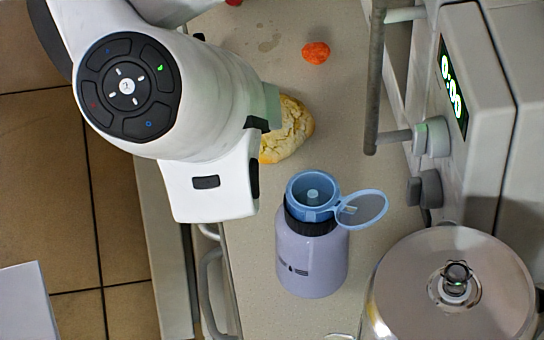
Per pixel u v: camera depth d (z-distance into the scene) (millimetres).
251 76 985
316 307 1183
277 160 1277
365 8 1362
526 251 1133
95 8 871
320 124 1309
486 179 1042
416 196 1135
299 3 1409
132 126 853
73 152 2443
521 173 1042
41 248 2316
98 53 850
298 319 1176
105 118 854
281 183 1267
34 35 2620
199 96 864
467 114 998
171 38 860
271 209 1248
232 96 923
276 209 1248
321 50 1340
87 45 856
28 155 2440
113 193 2385
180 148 887
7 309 1200
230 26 1391
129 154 2438
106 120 855
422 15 1091
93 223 2347
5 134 2471
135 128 853
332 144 1294
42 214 2360
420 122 1174
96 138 2462
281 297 1190
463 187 1051
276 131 1283
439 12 1045
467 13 1038
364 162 1280
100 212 2361
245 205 988
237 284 1199
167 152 885
